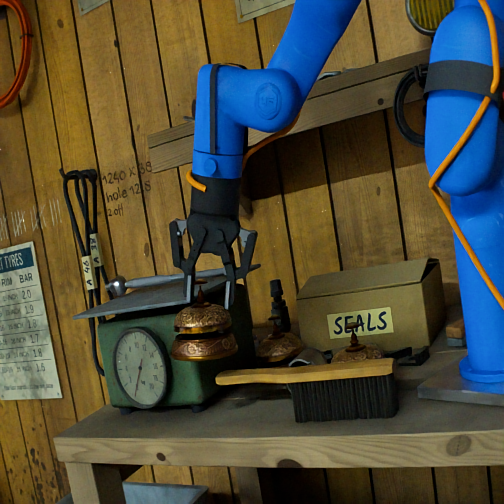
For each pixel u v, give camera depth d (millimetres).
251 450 928
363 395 887
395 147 1415
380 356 960
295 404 938
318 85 1247
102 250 1880
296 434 897
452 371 932
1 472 2293
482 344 865
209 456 968
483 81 738
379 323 1169
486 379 852
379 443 828
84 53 1807
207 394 1088
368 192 1463
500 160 806
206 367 1094
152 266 1799
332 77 1231
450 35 759
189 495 1646
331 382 913
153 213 1769
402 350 1113
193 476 1842
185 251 1736
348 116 1227
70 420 2060
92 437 1090
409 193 1415
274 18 1509
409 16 1223
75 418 2047
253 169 1598
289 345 1152
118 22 1733
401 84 1141
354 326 972
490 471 1415
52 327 2035
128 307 1092
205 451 970
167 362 1080
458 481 1455
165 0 1648
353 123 1455
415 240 1424
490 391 823
